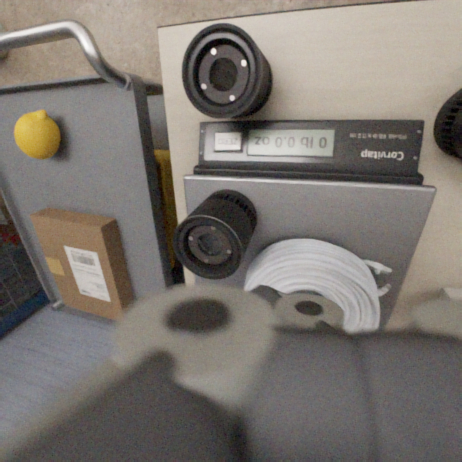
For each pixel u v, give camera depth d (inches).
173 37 11.23
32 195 22.97
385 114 10.24
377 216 10.66
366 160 10.29
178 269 40.51
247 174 12.01
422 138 10.22
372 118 10.45
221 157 12.07
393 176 10.20
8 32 12.74
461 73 8.91
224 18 10.36
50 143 17.51
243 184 11.80
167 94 12.51
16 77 54.54
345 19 9.22
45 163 20.66
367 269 10.74
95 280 22.68
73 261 22.39
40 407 20.97
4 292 35.32
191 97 8.96
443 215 11.29
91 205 21.25
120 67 46.92
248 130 11.47
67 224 20.38
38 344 27.09
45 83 16.29
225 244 9.90
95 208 21.27
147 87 16.31
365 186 10.27
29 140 16.62
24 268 41.06
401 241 10.82
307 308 3.51
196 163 13.77
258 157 11.57
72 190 21.13
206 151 12.24
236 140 11.54
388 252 11.22
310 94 10.73
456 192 10.72
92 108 17.06
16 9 47.38
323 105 10.78
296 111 11.20
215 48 8.35
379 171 10.26
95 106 16.93
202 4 38.60
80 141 18.60
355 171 10.54
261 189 11.66
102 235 19.74
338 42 9.61
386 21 8.89
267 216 12.19
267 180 11.41
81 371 24.21
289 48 10.18
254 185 11.67
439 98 9.45
